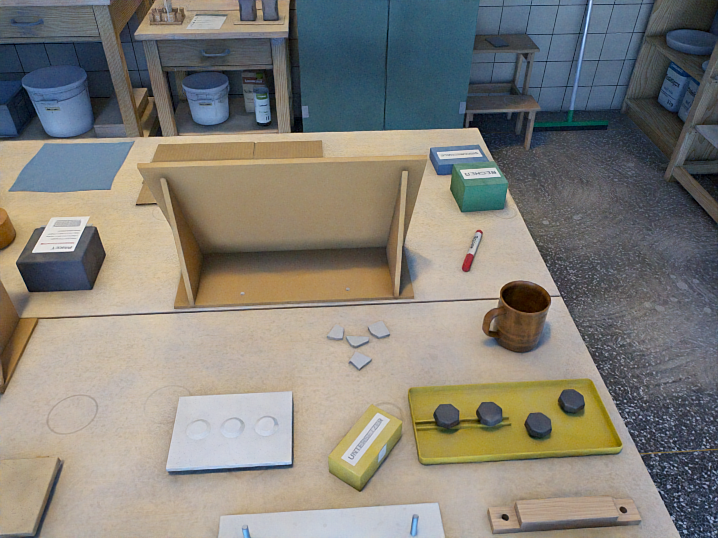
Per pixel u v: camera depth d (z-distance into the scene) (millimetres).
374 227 1152
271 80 3338
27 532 757
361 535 761
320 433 899
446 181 1454
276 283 1149
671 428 1854
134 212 1346
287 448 856
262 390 961
